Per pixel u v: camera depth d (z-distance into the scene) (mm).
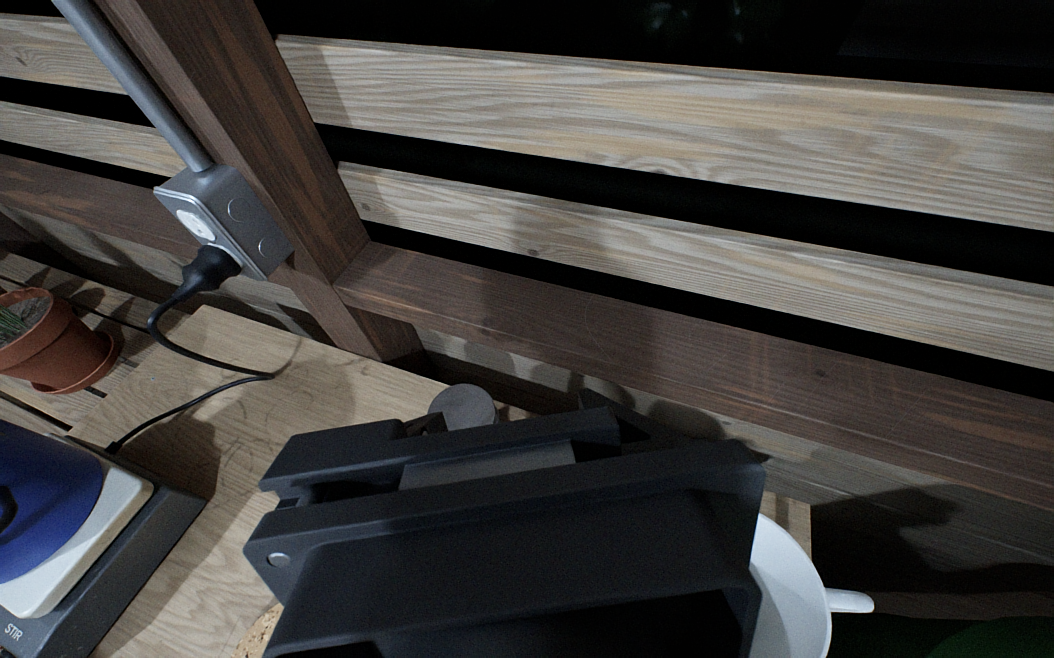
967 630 412
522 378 683
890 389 348
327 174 422
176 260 847
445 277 465
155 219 573
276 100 349
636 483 75
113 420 586
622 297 1747
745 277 350
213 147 338
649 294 1746
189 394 603
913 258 1765
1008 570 593
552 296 436
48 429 653
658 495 76
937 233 1844
